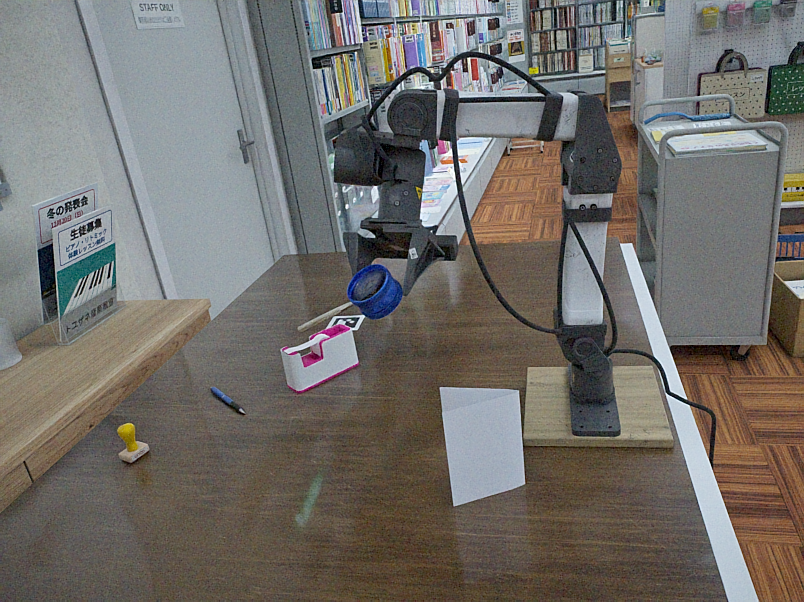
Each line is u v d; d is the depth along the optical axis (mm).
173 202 2356
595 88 10783
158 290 2140
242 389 1204
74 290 1524
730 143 2300
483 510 829
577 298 911
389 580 741
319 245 3172
